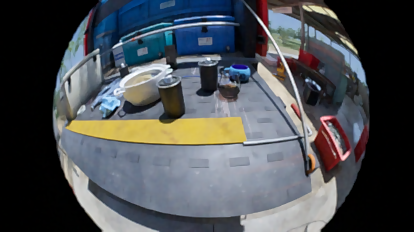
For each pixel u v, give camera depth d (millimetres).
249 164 285
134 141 329
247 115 412
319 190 629
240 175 272
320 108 1592
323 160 858
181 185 262
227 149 314
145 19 1201
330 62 1481
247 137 339
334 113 1459
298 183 236
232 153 305
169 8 1167
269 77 2470
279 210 641
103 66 1139
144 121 399
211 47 1109
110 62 1286
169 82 356
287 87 2131
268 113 415
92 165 260
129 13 1060
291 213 577
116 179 252
